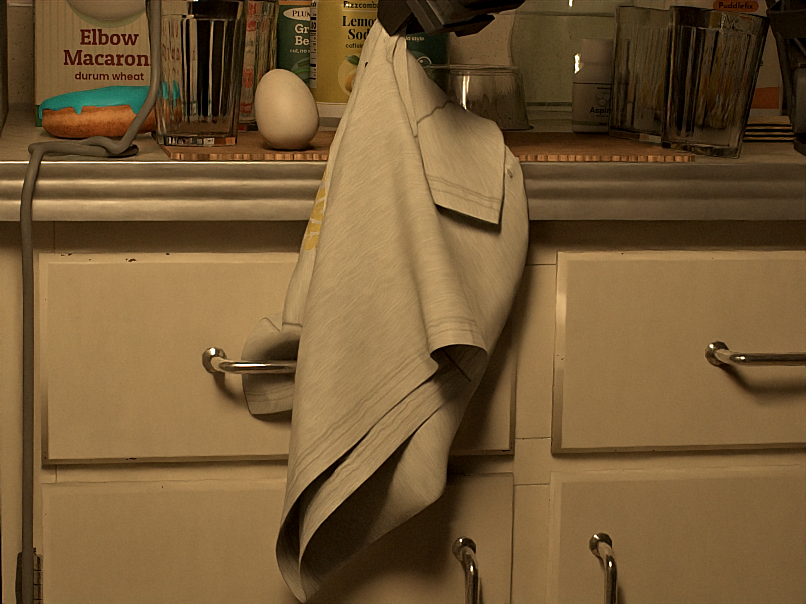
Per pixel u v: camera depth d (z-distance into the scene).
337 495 1.300
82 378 1.356
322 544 1.361
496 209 1.342
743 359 1.403
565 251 1.410
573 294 1.408
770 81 1.881
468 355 1.320
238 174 1.331
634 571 1.447
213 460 1.387
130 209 1.322
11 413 1.364
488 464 1.429
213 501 1.385
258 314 1.371
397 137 1.307
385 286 1.318
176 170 1.324
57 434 1.359
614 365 1.421
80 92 1.510
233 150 1.375
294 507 1.349
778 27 1.489
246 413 1.380
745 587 1.464
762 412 1.446
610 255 1.413
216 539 1.389
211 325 1.366
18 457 1.369
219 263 1.361
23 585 1.325
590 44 1.618
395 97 1.313
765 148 1.562
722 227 1.433
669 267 1.418
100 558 1.377
